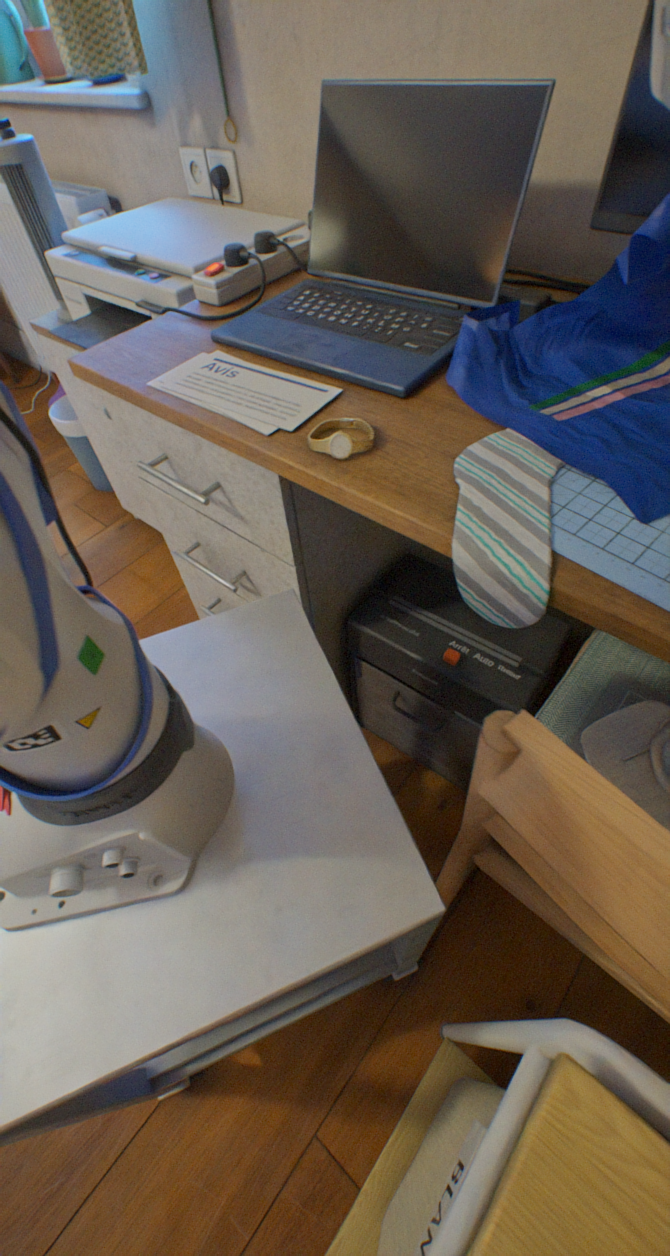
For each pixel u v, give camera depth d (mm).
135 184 1271
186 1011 374
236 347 697
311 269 799
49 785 320
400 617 865
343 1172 725
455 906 920
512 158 595
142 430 756
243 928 405
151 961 395
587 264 774
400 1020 826
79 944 406
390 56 768
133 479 1402
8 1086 355
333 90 674
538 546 420
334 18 783
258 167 1025
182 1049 649
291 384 620
